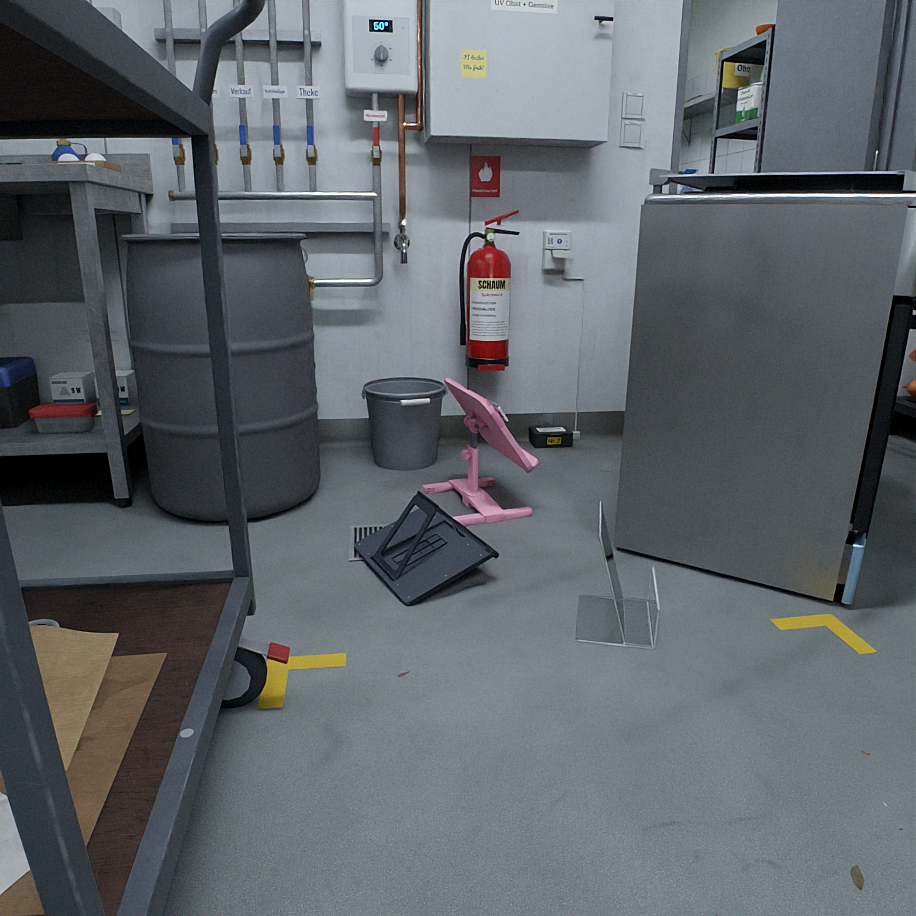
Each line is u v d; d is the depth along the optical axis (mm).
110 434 1791
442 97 1970
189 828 843
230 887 764
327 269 2234
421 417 2126
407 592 1400
